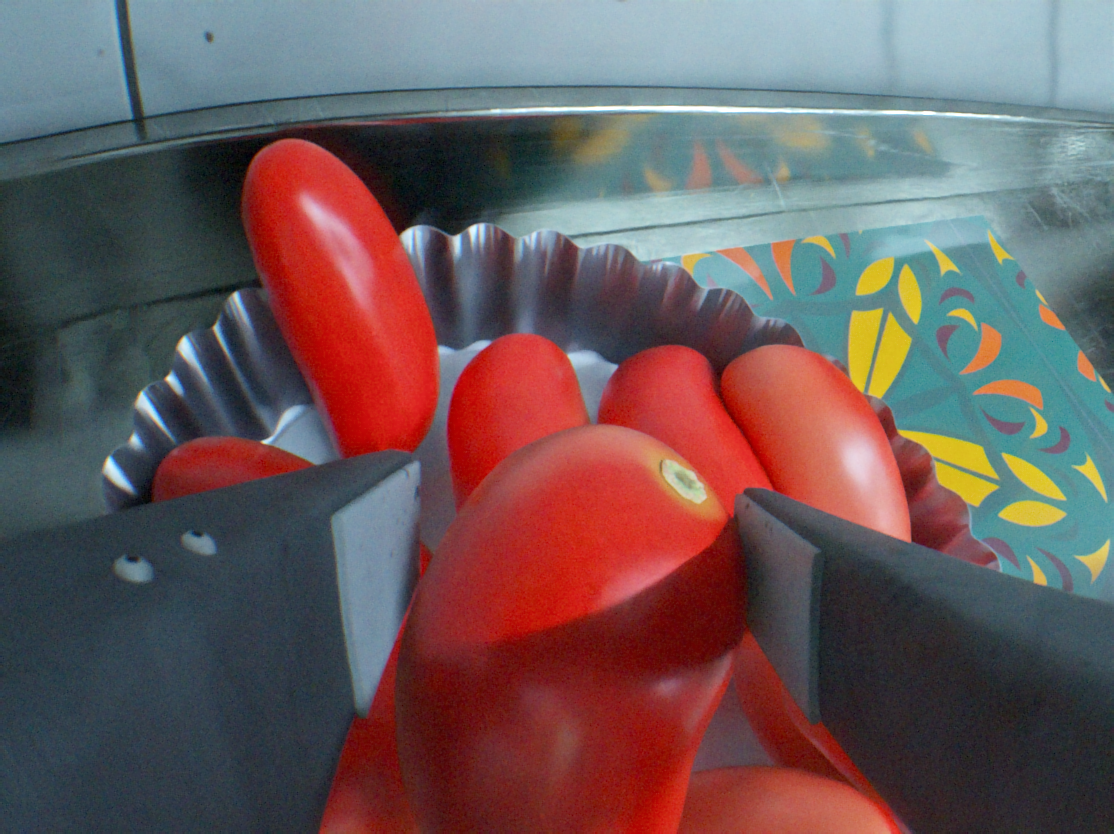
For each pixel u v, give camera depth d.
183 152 0.063
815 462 0.157
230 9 0.065
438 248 0.132
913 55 0.266
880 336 0.263
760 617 0.068
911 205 0.336
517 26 0.139
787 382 0.161
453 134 0.134
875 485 0.165
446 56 0.128
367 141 0.113
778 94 0.227
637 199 0.207
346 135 0.107
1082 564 0.250
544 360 0.136
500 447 0.111
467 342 0.146
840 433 0.163
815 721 0.055
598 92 0.170
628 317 0.176
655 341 0.184
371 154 0.117
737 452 0.145
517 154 0.156
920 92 0.290
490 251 0.145
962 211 0.361
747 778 0.091
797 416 0.158
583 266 0.163
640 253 0.214
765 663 0.127
